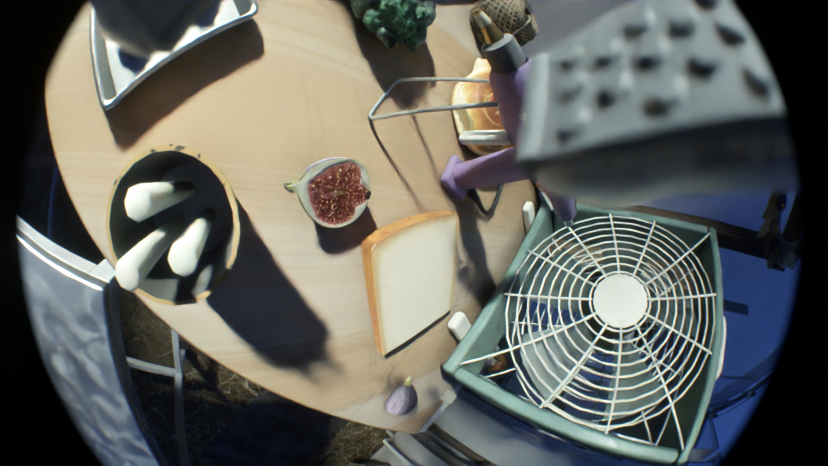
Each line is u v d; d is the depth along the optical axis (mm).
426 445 933
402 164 229
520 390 1424
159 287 65
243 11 97
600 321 245
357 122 190
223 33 99
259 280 155
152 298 56
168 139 95
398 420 297
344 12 155
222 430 628
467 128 256
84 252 253
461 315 324
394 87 207
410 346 281
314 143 169
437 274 267
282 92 143
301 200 143
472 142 192
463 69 267
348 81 176
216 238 128
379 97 198
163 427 389
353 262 210
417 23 161
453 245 276
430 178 257
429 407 349
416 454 1297
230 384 695
